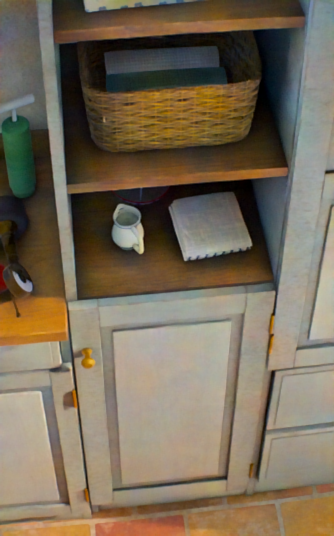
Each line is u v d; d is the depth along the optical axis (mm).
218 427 2314
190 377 2149
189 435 2325
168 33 1507
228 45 1913
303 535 2550
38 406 2129
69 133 1808
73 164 1753
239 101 1696
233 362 2138
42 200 2120
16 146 2006
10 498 2413
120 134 1728
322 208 1815
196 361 2108
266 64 1872
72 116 1841
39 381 2055
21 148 2014
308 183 1748
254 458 2483
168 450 2364
